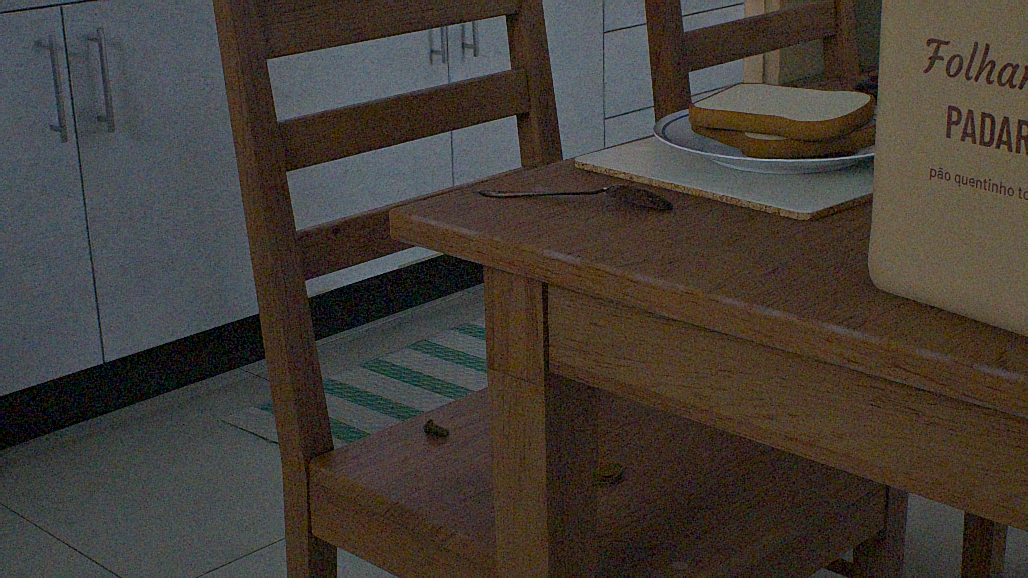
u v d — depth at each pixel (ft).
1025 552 6.892
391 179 9.546
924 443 2.737
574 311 3.284
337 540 4.576
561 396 3.442
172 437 8.350
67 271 8.051
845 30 6.429
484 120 5.035
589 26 10.560
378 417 8.491
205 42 8.368
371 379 9.021
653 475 4.395
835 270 2.898
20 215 7.792
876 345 2.563
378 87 9.316
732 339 2.992
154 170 8.304
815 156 3.563
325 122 4.580
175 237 8.490
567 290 3.283
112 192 8.146
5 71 7.574
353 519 4.489
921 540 7.024
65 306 8.086
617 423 4.746
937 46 2.567
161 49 8.180
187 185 8.476
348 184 9.305
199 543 7.195
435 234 3.295
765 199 3.303
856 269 2.900
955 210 2.610
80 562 7.055
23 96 7.669
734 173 3.513
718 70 11.706
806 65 15.797
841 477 4.348
